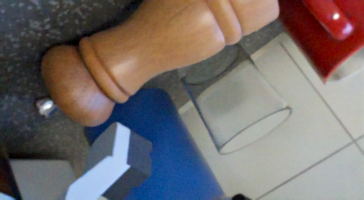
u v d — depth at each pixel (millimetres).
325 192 380
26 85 267
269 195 404
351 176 371
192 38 219
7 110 282
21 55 238
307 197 387
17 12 206
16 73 250
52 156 394
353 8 261
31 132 328
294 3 287
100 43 224
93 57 221
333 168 379
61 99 218
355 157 372
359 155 370
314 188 385
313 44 281
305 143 395
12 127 306
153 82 363
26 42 230
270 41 420
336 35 246
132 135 121
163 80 370
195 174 330
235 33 226
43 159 362
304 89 402
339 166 377
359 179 368
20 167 331
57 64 219
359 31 256
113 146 112
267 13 225
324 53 275
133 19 228
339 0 266
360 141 372
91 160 120
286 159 401
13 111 287
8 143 325
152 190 317
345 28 242
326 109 390
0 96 263
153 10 220
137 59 225
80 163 453
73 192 89
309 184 387
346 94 383
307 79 402
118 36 226
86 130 364
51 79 217
